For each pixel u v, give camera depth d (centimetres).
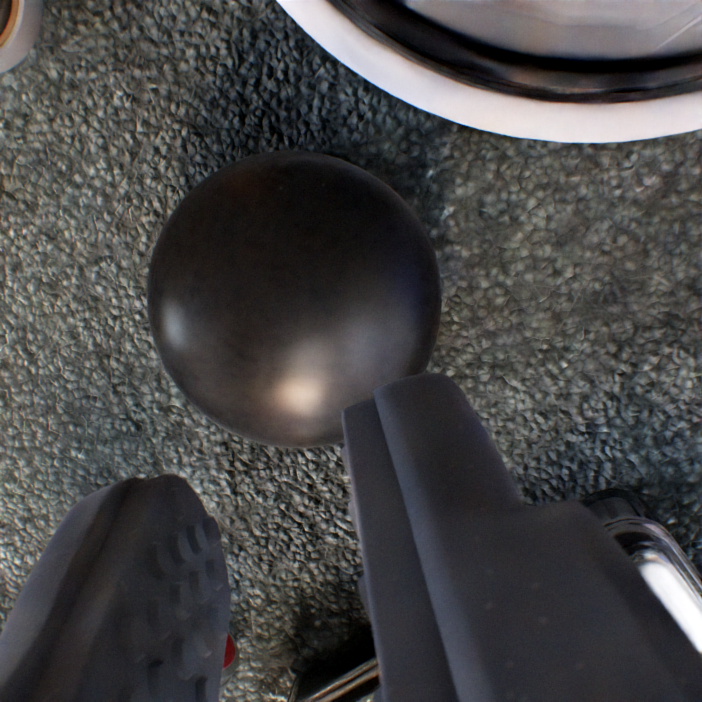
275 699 17.8
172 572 5.4
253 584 17.2
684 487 15.1
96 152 15.4
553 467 15.4
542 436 15.3
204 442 16.5
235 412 12.7
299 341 11.7
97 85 15.0
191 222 12.1
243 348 11.9
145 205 15.5
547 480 15.5
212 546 6.5
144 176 15.3
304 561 16.8
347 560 16.6
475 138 14.1
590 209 14.1
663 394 14.7
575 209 14.2
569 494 15.5
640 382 14.7
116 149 15.3
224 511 16.8
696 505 15.1
